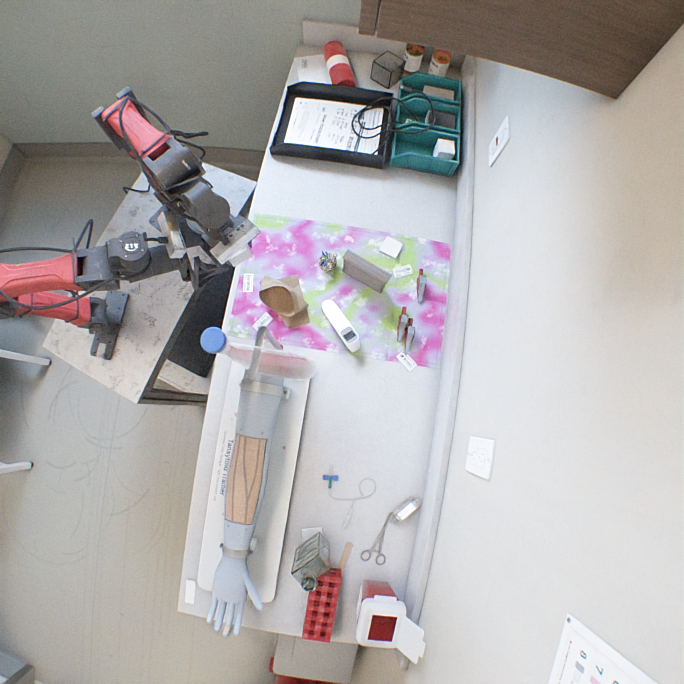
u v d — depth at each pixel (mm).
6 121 1673
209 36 1172
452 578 673
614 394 356
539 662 351
